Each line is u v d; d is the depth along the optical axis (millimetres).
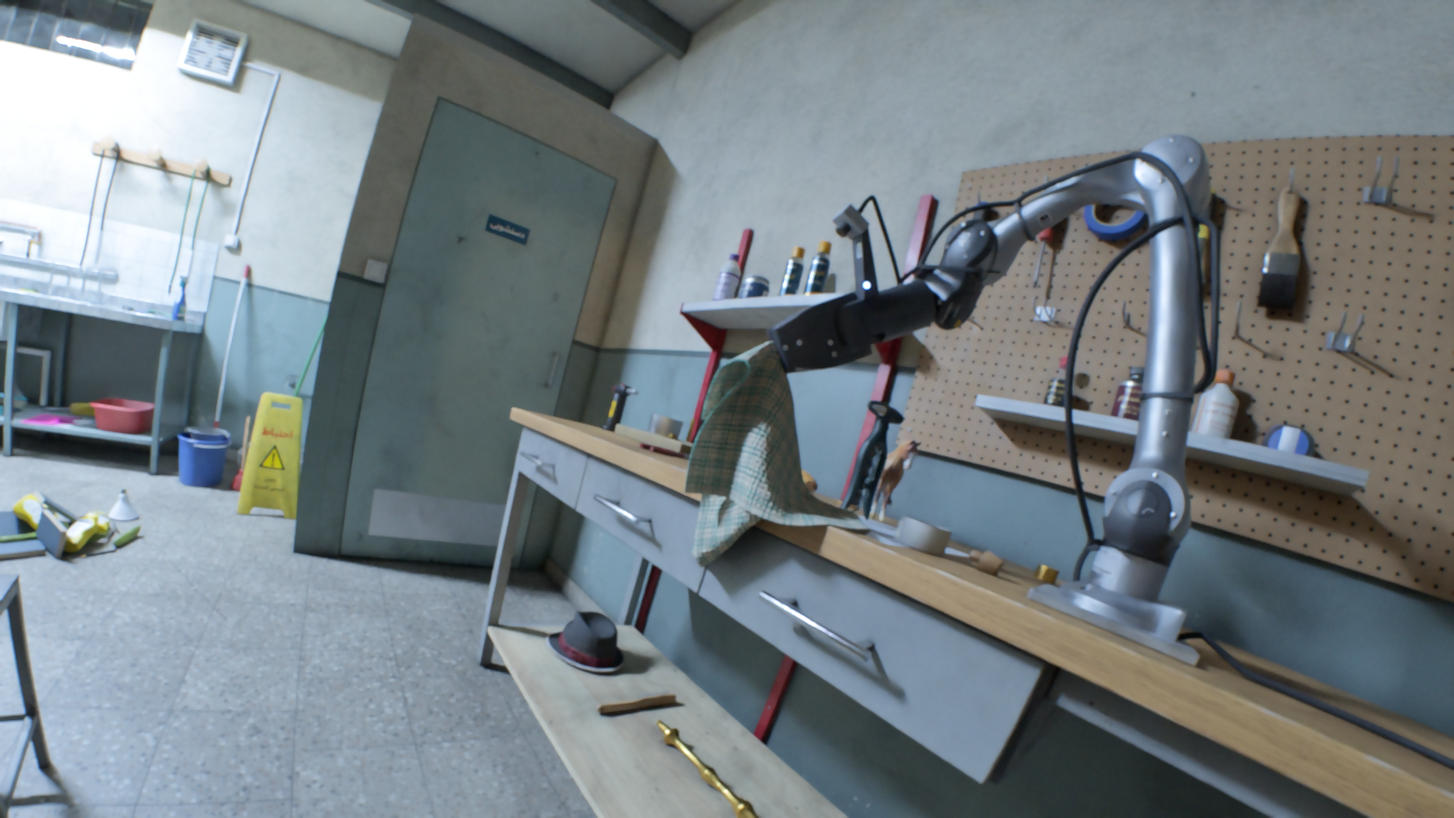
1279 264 463
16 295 1609
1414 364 333
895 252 1119
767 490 542
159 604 1263
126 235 2175
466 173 1831
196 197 2325
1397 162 291
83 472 1949
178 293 2441
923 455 1034
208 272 2499
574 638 1456
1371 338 378
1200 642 443
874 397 1130
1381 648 363
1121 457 687
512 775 1124
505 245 2016
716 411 591
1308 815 183
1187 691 241
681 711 1330
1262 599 503
